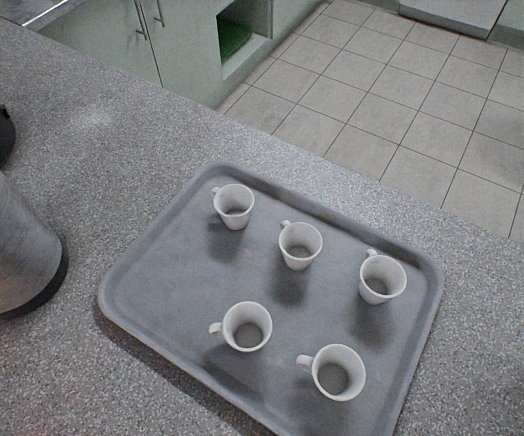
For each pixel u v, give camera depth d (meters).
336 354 0.475
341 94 2.172
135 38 1.313
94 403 0.477
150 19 1.334
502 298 0.557
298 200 0.630
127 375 0.495
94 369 0.499
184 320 0.532
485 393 0.487
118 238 0.607
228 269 0.575
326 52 2.390
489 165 1.888
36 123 0.748
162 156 0.703
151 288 0.558
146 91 0.802
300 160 0.700
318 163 0.696
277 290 0.557
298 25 2.553
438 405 0.479
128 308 0.541
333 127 2.026
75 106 0.776
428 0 2.400
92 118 0.757
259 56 2.286
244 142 0.724
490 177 1.846
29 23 0.946
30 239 0.481
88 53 1.177
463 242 0.608
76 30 1.108
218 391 0.466
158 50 1.435
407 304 0.547
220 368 0.498
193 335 0.521
